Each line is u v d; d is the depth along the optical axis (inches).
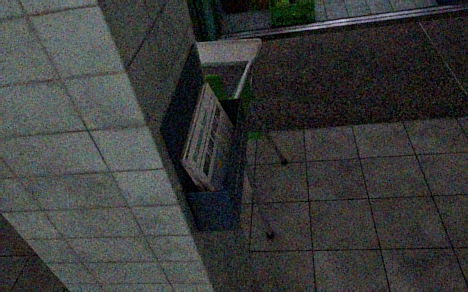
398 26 127.34
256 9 161.01
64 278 39.44
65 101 23.89
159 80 27.24
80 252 35.72
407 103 96.02
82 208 31.13
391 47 117.94
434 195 73.54
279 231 73.69
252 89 114.04
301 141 92.35
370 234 69.60
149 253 34.66
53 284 73.81
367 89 103.59
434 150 82.36
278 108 104.35
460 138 83.65
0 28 20.93
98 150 26.49
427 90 98.55
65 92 23.42
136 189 28.87
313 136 92.95
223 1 165.92
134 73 23.14
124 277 38.07
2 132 26.24
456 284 60.07
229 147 38.83
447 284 60.32
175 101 29.94
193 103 34.97
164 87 28.15
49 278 75.06
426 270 62.64
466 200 71.40
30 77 22.93
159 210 30.31
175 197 29.09
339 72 112.51
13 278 76.65
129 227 32.26
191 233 32.20
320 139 91.66
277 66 121.70
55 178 28.95
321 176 82.55
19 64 22.38
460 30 118.21
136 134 25.15
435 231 67.70
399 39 120.75
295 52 126.55
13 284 75.53
